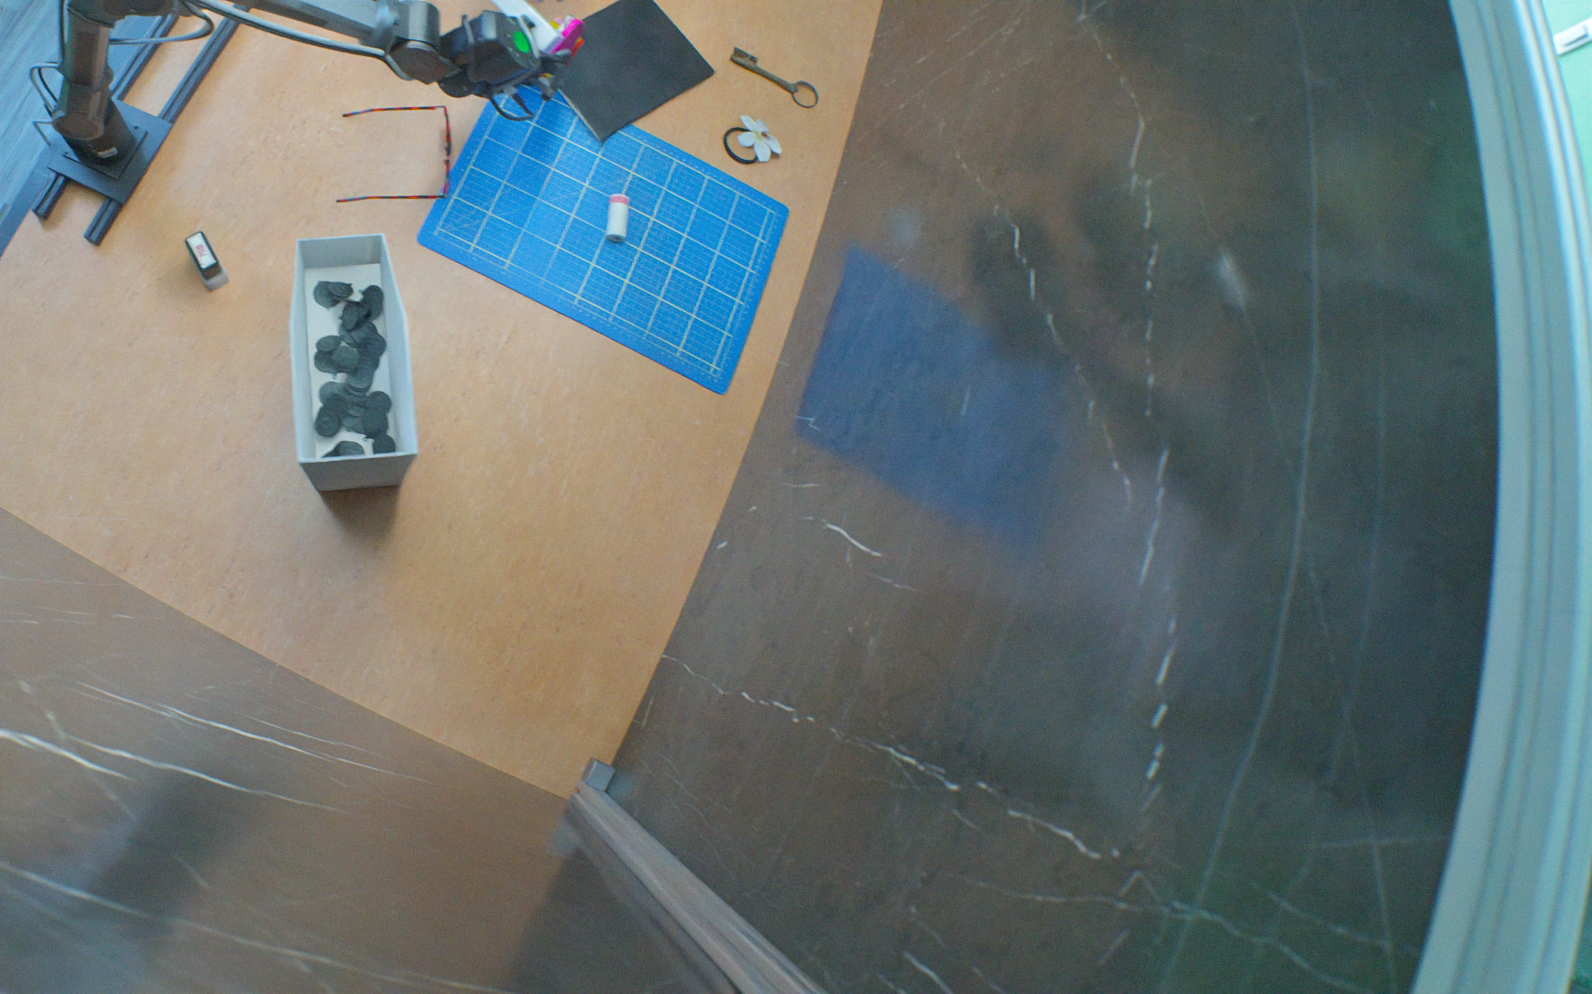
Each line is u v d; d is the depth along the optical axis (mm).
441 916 404
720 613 872
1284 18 339
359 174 1092
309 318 1048
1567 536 127
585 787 905
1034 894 312
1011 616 436
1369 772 180
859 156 1053
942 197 763
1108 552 377
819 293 1007
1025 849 334
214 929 285
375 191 1088
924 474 607
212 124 1102
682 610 982
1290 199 314
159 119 1073
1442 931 120
